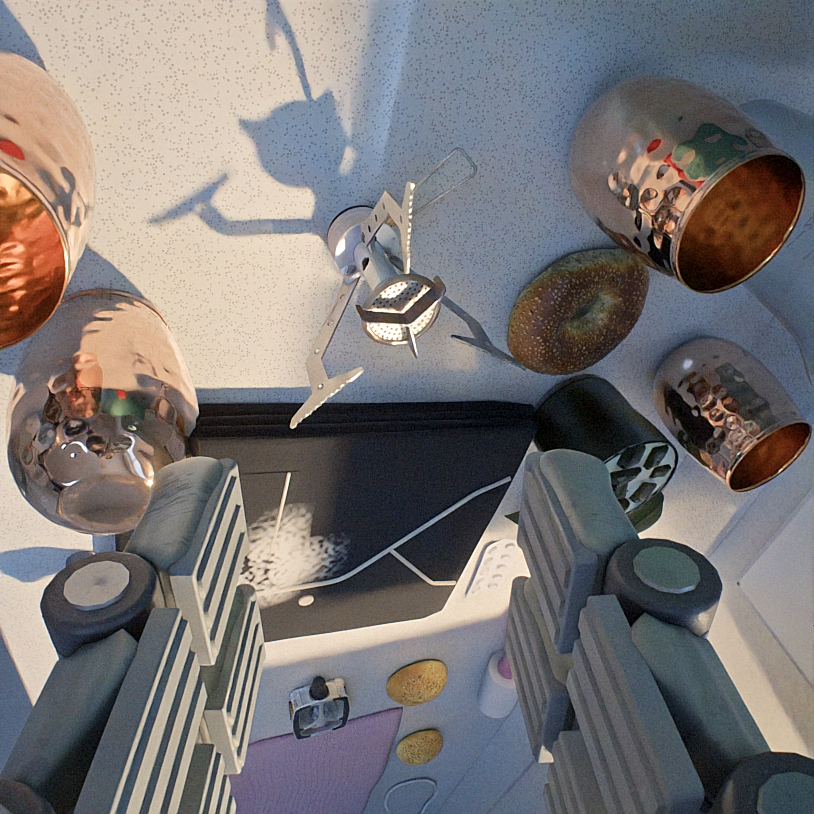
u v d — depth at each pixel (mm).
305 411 313
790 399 470
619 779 70
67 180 210
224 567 99
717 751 64
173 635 77
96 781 59
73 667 72
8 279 260
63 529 440
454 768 1150
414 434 444
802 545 553
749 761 60
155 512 97
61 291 214
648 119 304
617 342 466
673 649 75
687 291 495
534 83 342
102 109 280
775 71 386
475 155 359
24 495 279
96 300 322
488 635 792
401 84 319
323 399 312
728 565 639
